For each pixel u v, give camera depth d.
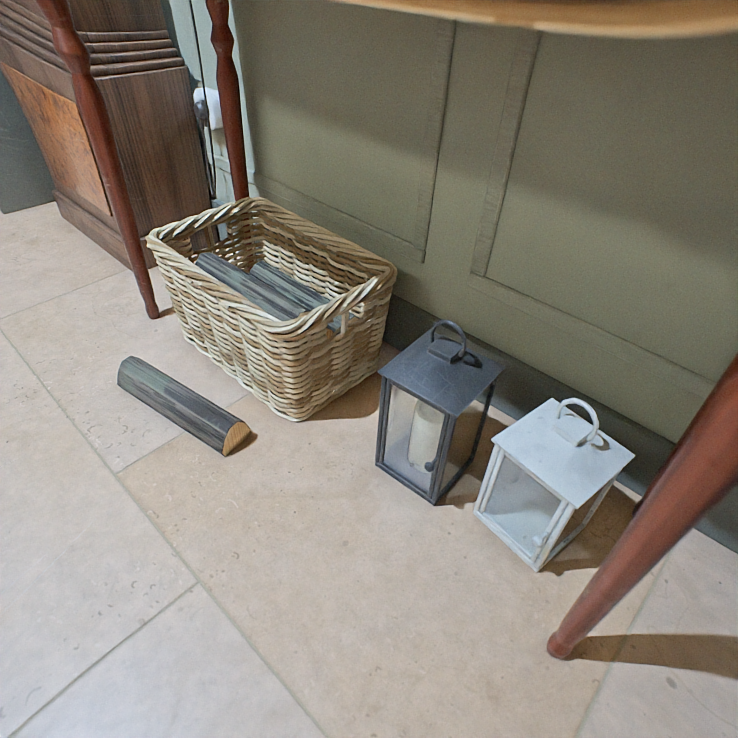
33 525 0.749
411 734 0.569
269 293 0.885
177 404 0.880
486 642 0.646
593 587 0.516
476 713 0.586
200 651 0.628
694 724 0.596
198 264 0.979
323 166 1.004
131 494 0.797
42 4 0.754
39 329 1.104
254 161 1.158
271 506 0.786
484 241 0.813
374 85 0.825
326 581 0.700
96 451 0.859
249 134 1.123
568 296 0.762
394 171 0.883
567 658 0.633
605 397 0.800
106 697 0.588
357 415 0.936
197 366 1.027
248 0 0.932
